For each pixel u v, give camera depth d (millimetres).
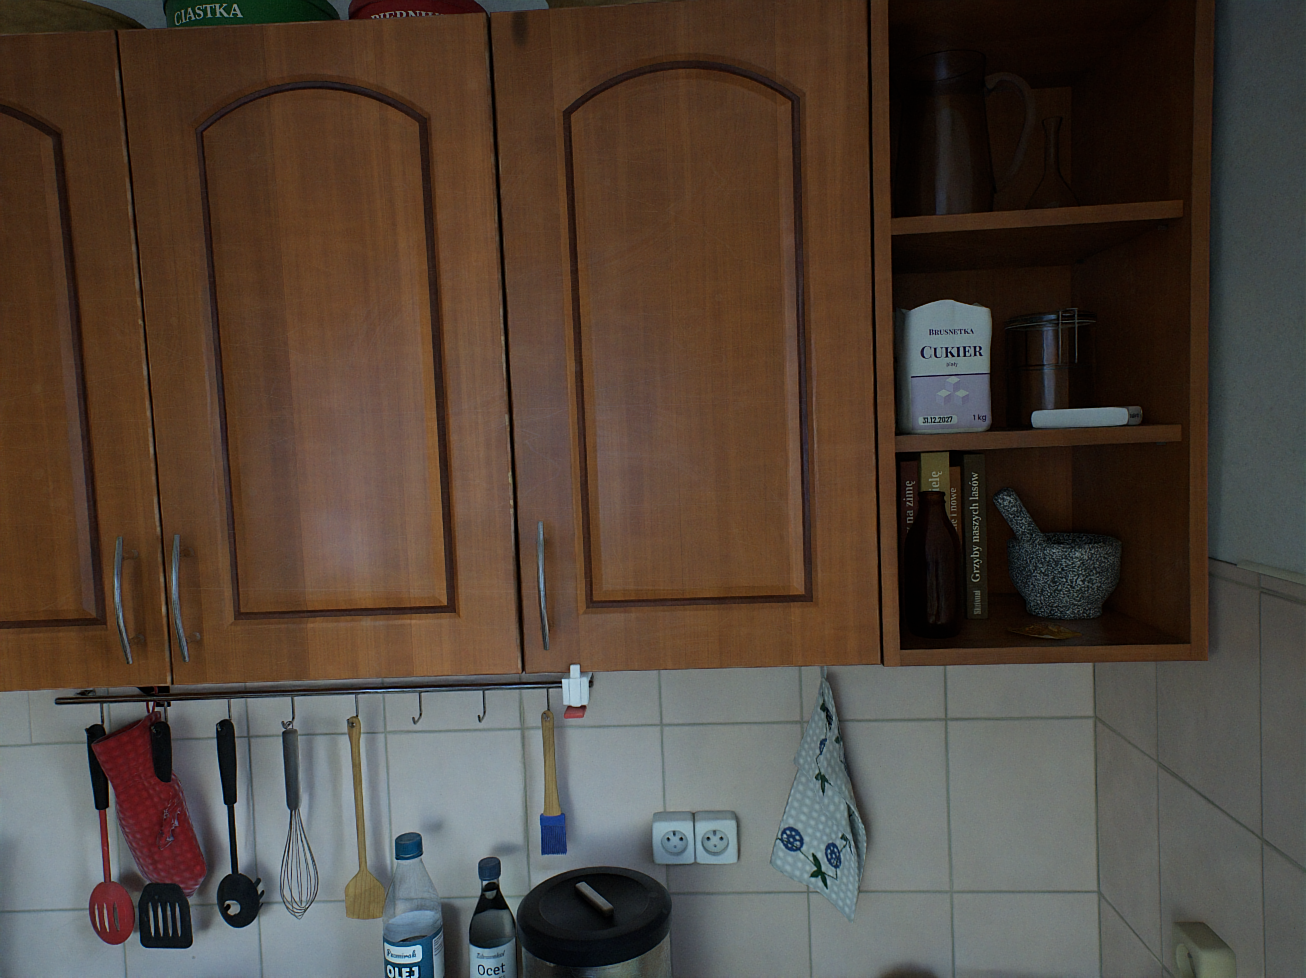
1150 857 1178
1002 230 1002
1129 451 1118
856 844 1301
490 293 1008
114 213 1022
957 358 1050
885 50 970
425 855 1384
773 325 996
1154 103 1037
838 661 1018
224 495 1044
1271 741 919
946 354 1048
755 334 998
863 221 984
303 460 1032
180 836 1334
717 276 995
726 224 991
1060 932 1345
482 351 1013
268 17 1085
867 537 1007
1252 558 948
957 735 1332
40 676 1064
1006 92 1258
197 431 1035
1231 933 1007
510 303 1008
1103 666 1286
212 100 1008
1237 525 971
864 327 991
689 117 985
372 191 1007
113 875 1409
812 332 995
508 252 1004
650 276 999
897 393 1099
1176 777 1106
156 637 1054
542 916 1131
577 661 1033
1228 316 975
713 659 1025
